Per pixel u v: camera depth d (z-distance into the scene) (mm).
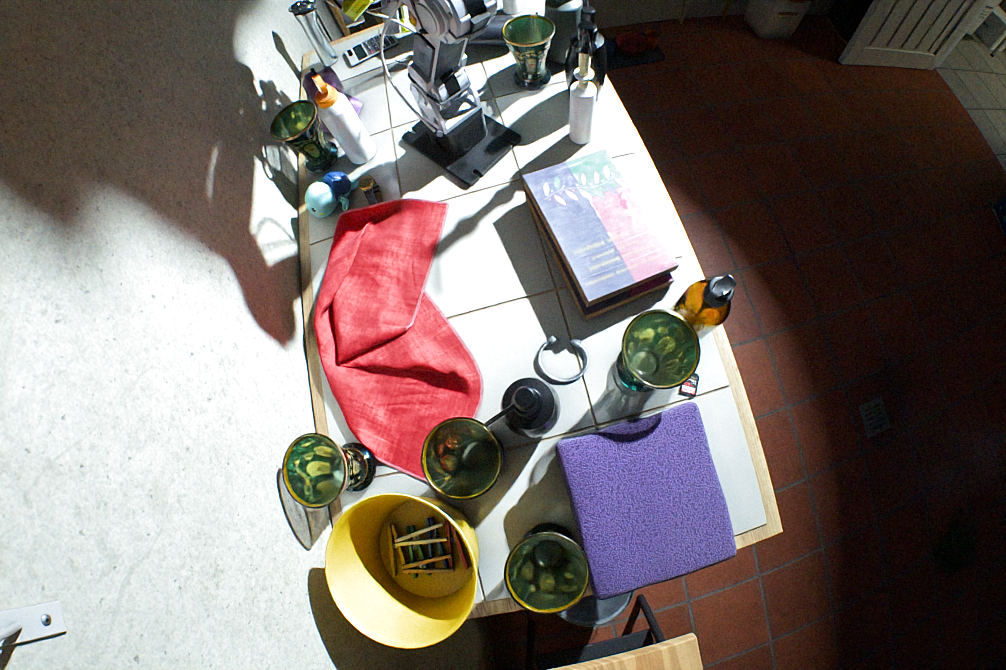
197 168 429
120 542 230
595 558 419
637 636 913
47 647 135
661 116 1520
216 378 406
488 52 732
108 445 248
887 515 1034
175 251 376
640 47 1625
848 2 1376
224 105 500
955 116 1355
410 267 625
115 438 257
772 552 1080
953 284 1176
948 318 1151
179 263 380
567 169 583
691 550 407
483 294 600
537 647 1107
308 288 646
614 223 553
